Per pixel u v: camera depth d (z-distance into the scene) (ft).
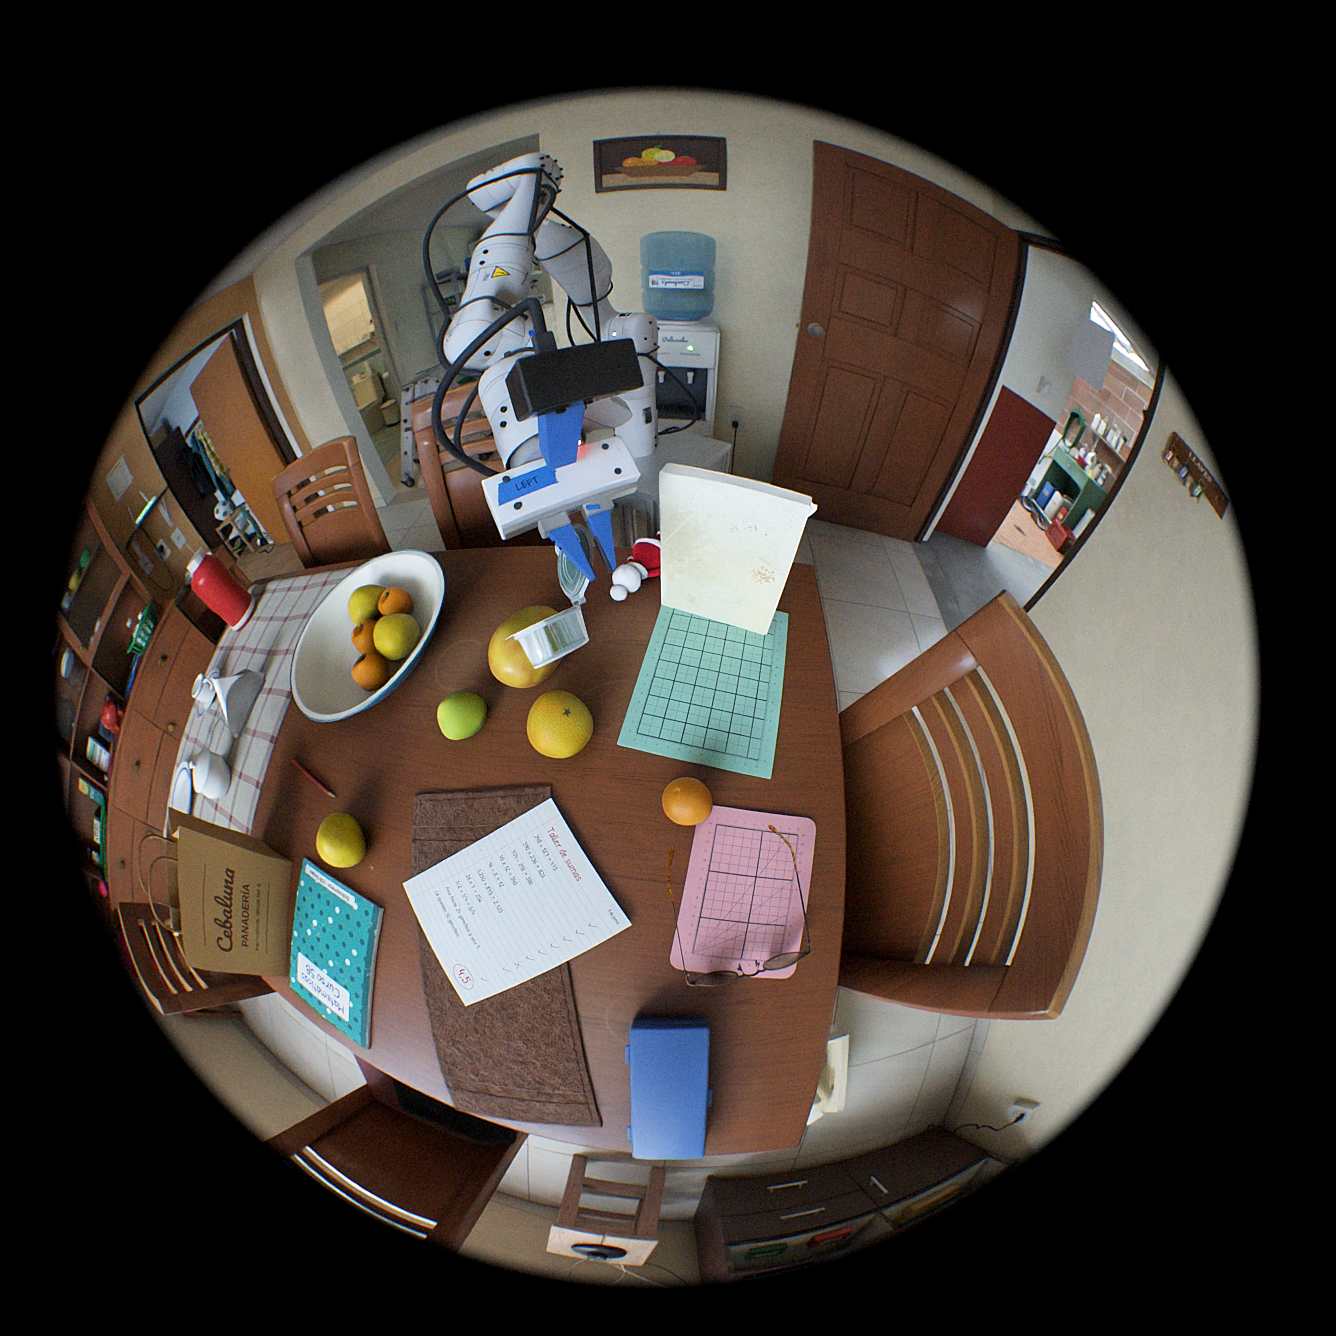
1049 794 0.665
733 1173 1.415
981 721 0.975
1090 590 1.880
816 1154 1.435
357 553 2.660
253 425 3.206
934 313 2.069
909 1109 1.546
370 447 5.538
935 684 1.144
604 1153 1.663
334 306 4.785
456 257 5.357
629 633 1.643
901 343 2.698
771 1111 0.685
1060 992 0.276
